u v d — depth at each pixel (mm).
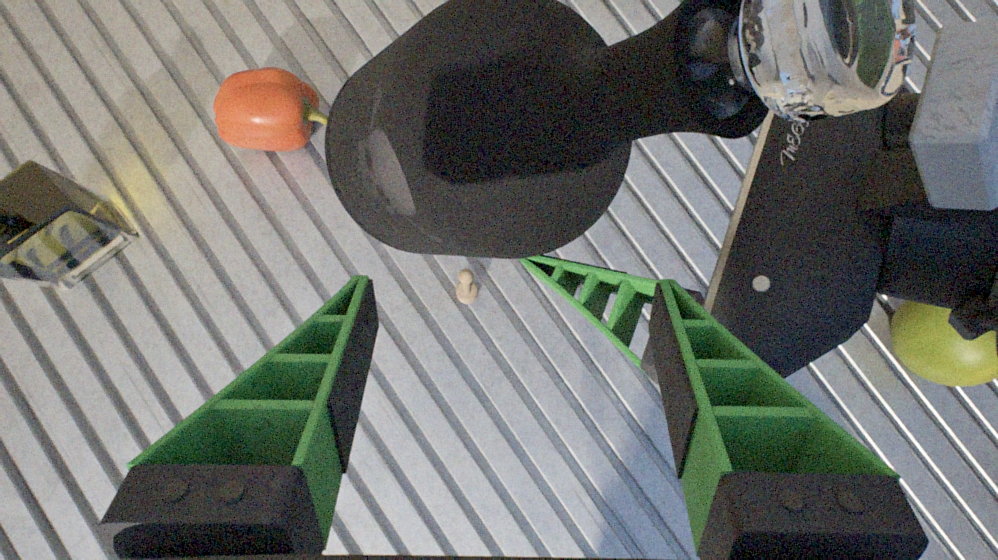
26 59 661
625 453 622
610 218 672
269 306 630
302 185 652
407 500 606
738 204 261
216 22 676
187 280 632
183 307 627
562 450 631
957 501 634
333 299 174
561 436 622
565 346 636
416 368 638
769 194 244
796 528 118
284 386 159
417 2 690
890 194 212
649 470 620
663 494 617
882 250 223
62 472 603
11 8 669
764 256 236
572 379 631
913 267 219
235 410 141
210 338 623
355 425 166
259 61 671
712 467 133
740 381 155
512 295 642
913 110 183
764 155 252
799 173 243
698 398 144
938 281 217
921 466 632
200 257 635
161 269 632
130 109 657
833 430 137
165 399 624
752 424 142
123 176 645
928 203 200
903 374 647
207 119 671
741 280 236
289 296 633
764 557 123
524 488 612
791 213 238
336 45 678
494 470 615
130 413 620
